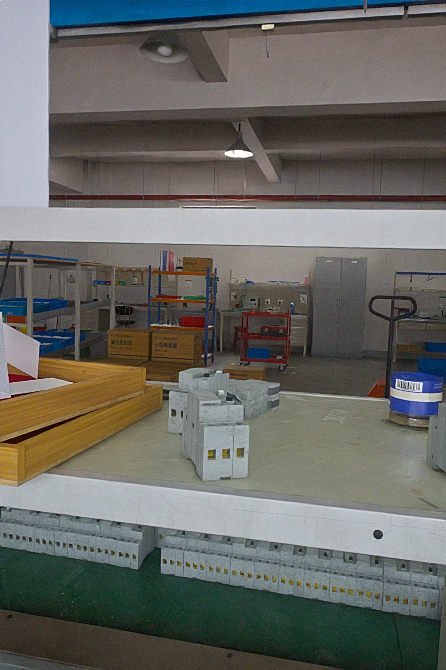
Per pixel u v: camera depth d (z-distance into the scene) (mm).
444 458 486
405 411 650
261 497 421
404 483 466
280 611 832
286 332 7721
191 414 492
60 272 6688
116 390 588
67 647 717
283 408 735
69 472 460
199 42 4286
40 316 5039
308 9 1172
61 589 870
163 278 10565
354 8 1161
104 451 524
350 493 439
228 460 459
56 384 634
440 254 9512
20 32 696
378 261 9739
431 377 688
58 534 971
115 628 778
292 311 9475
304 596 871
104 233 692
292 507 414
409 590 829
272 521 418
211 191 10261
